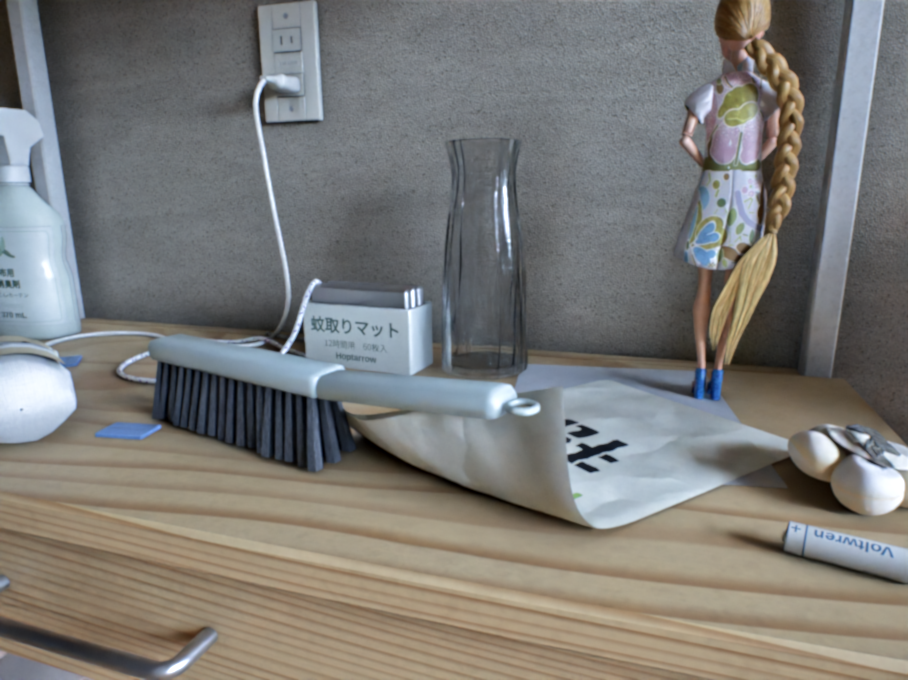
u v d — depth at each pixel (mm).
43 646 332
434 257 684
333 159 692
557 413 295
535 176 630
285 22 663
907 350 567
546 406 300
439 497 335
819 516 313
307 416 362
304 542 292
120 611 361
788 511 318
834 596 250
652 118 585
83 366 592
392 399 325
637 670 267
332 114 679
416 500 332
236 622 334
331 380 350
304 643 323
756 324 601
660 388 520
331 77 669
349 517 314
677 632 236
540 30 596
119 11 728
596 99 595
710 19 551
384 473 364
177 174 758
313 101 675
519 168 633
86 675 386
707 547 286
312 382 354
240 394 395
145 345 675
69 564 365
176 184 762
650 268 618
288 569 287
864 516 313
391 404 327
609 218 618
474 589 260
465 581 262
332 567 279
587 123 603
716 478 351
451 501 331
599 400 487
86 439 415
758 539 293
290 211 723
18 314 692
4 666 674
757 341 604
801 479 354
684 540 292
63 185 787
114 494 338
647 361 605
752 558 277
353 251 711
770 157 563
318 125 687
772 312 594
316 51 661
